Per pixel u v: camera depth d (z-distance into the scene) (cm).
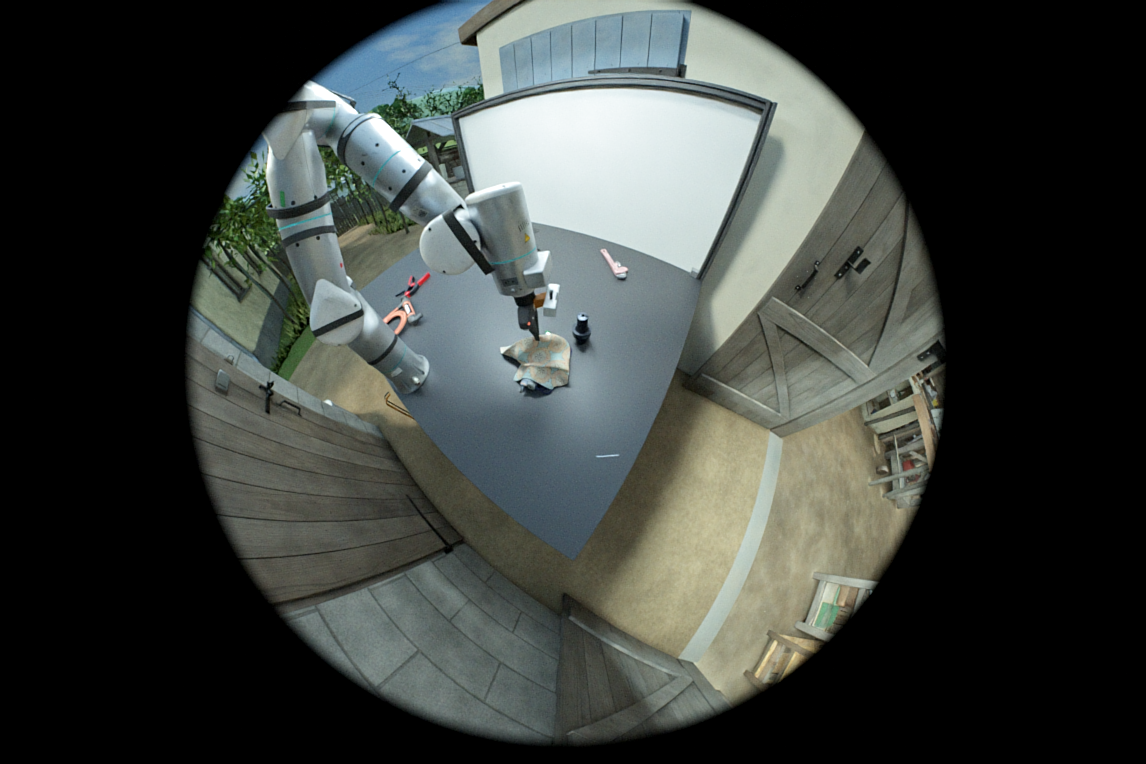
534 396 58.9
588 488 45.7
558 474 47.6
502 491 45.1
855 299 38.0
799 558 66.5
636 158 65.3
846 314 44.3
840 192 22.0
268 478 23.4
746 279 81.1
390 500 76.2
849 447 102.0
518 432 53.4
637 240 98.7
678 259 92.7
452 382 61.4
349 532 39.9
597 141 66.5
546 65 43.8
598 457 49.7
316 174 12.2
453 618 39.9
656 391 59.0
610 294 82.0
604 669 32.0
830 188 27.6
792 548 73.1
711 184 56.8
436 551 70.3
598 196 90.3
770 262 66.7
